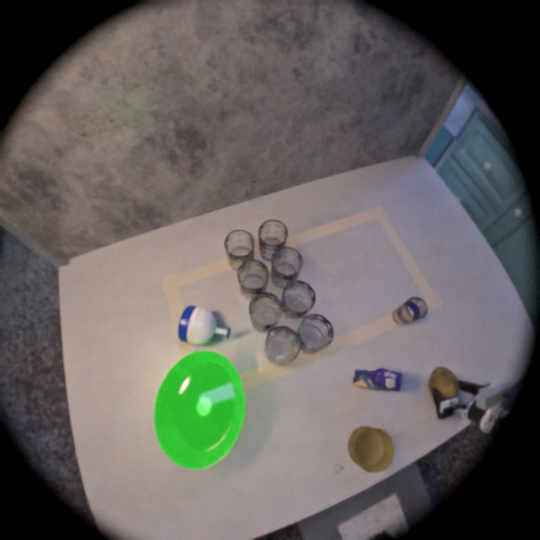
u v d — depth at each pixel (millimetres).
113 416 593
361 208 829
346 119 680
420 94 668
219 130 585
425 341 657
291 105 588
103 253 773
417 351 647
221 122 568
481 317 678
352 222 807
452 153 1113
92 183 576
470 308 689
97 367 640
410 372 627
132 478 539
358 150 812
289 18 411
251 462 556
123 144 525
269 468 550
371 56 525
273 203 839
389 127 759
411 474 748
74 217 638
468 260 751
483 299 699
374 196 849
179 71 439
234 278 735
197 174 676
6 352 1368
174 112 508
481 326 667
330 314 691
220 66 457
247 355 651
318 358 646
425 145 887
